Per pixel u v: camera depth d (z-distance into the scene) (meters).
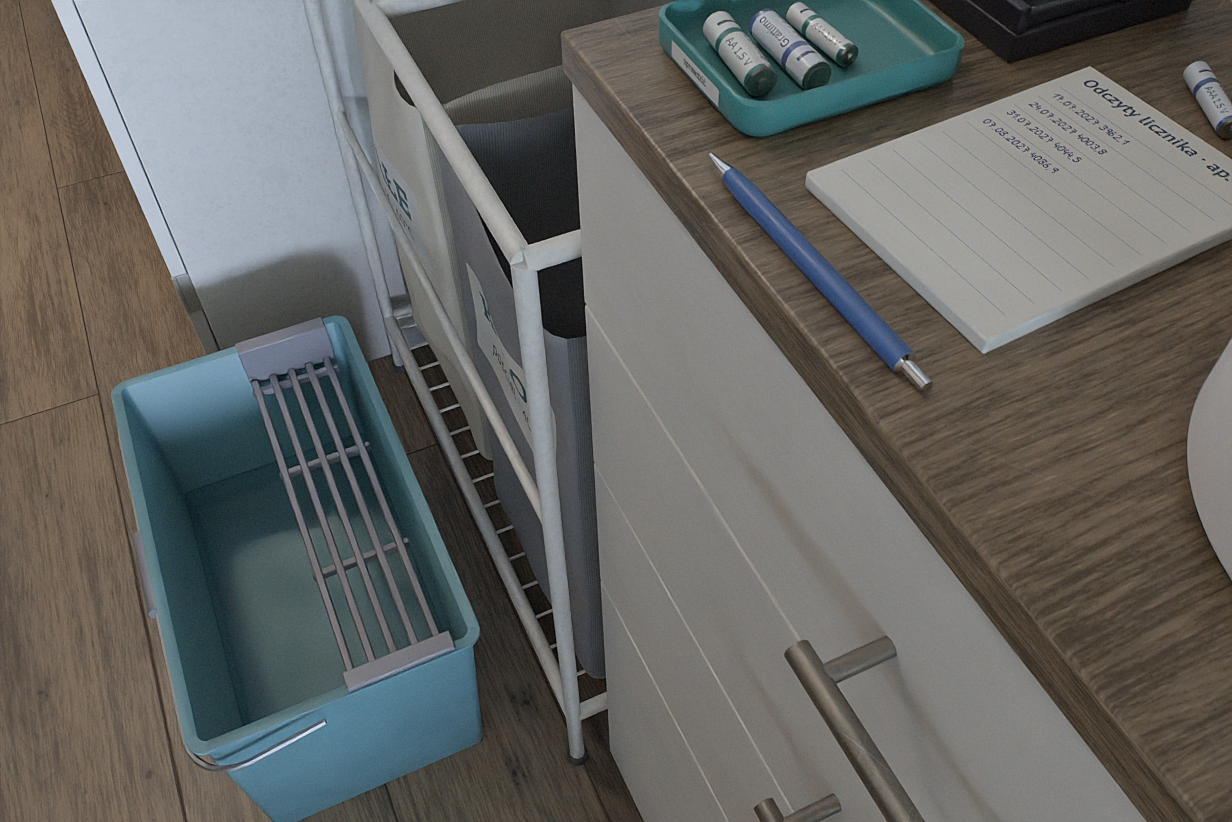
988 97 0.473
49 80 2.042
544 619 1.287
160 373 1.224
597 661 1.091
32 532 1.378
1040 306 0.378
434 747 1.144
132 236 1.748
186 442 1.297
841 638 0.453
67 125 1.948
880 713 0.442
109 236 1.749
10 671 1.253
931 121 0.462
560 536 0.856
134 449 1.156
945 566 0.353
